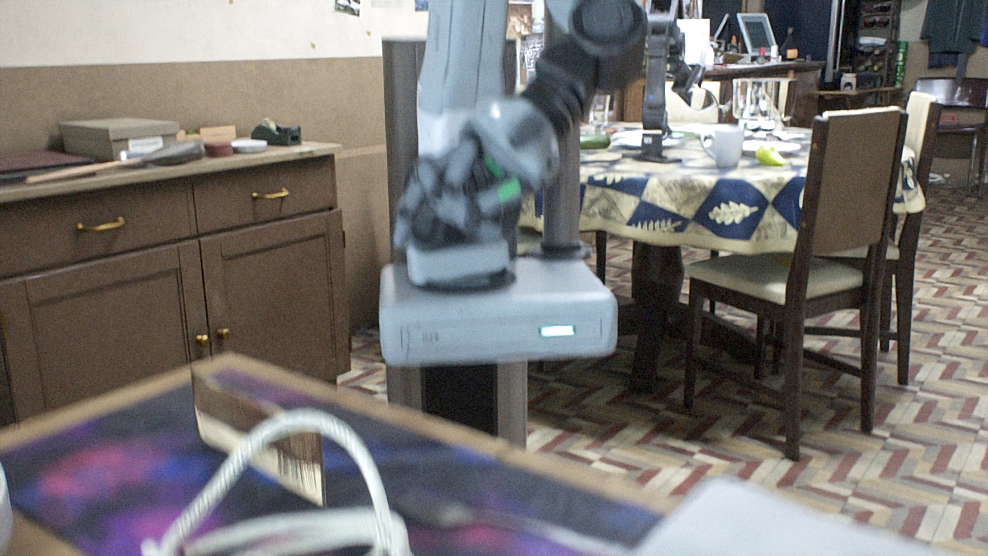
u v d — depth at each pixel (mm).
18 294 1832
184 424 787
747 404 2630
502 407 1267
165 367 2159
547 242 1210
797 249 2150
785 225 2187
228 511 638
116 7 2335
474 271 1094
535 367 2945
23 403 1877
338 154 3075
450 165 727
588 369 2921
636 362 2742
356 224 3203
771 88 2923
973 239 4726
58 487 675
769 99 2935
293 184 2415
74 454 730
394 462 710
